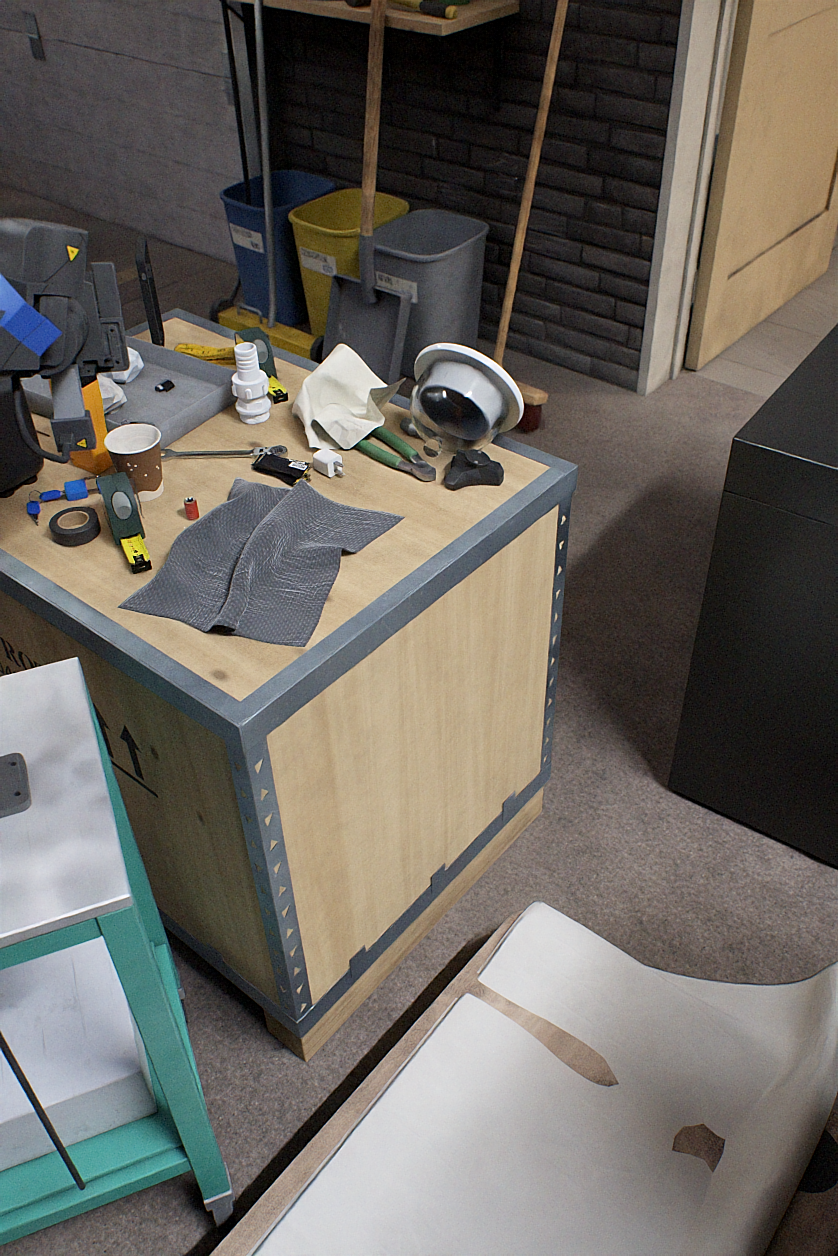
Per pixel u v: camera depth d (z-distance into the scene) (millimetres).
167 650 1156
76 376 1001
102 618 1198
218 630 1179
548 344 3103
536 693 1630
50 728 1076
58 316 900
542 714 1683
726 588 1579
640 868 1782
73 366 1008
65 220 4103
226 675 1124
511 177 2890
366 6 2592
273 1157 1440
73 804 1000
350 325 2988
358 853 1388
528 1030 1419
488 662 1457
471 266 2933
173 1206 1396
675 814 1866
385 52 2926
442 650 1341
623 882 1761
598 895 1743
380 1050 1551
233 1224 1343
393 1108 1343
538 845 1822
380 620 1191
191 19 3250
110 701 1273
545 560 1466
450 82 2858
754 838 1823
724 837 1826
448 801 1540
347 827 1336
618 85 2558
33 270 875
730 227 2850
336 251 2986
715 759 1789
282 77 3230
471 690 1452
